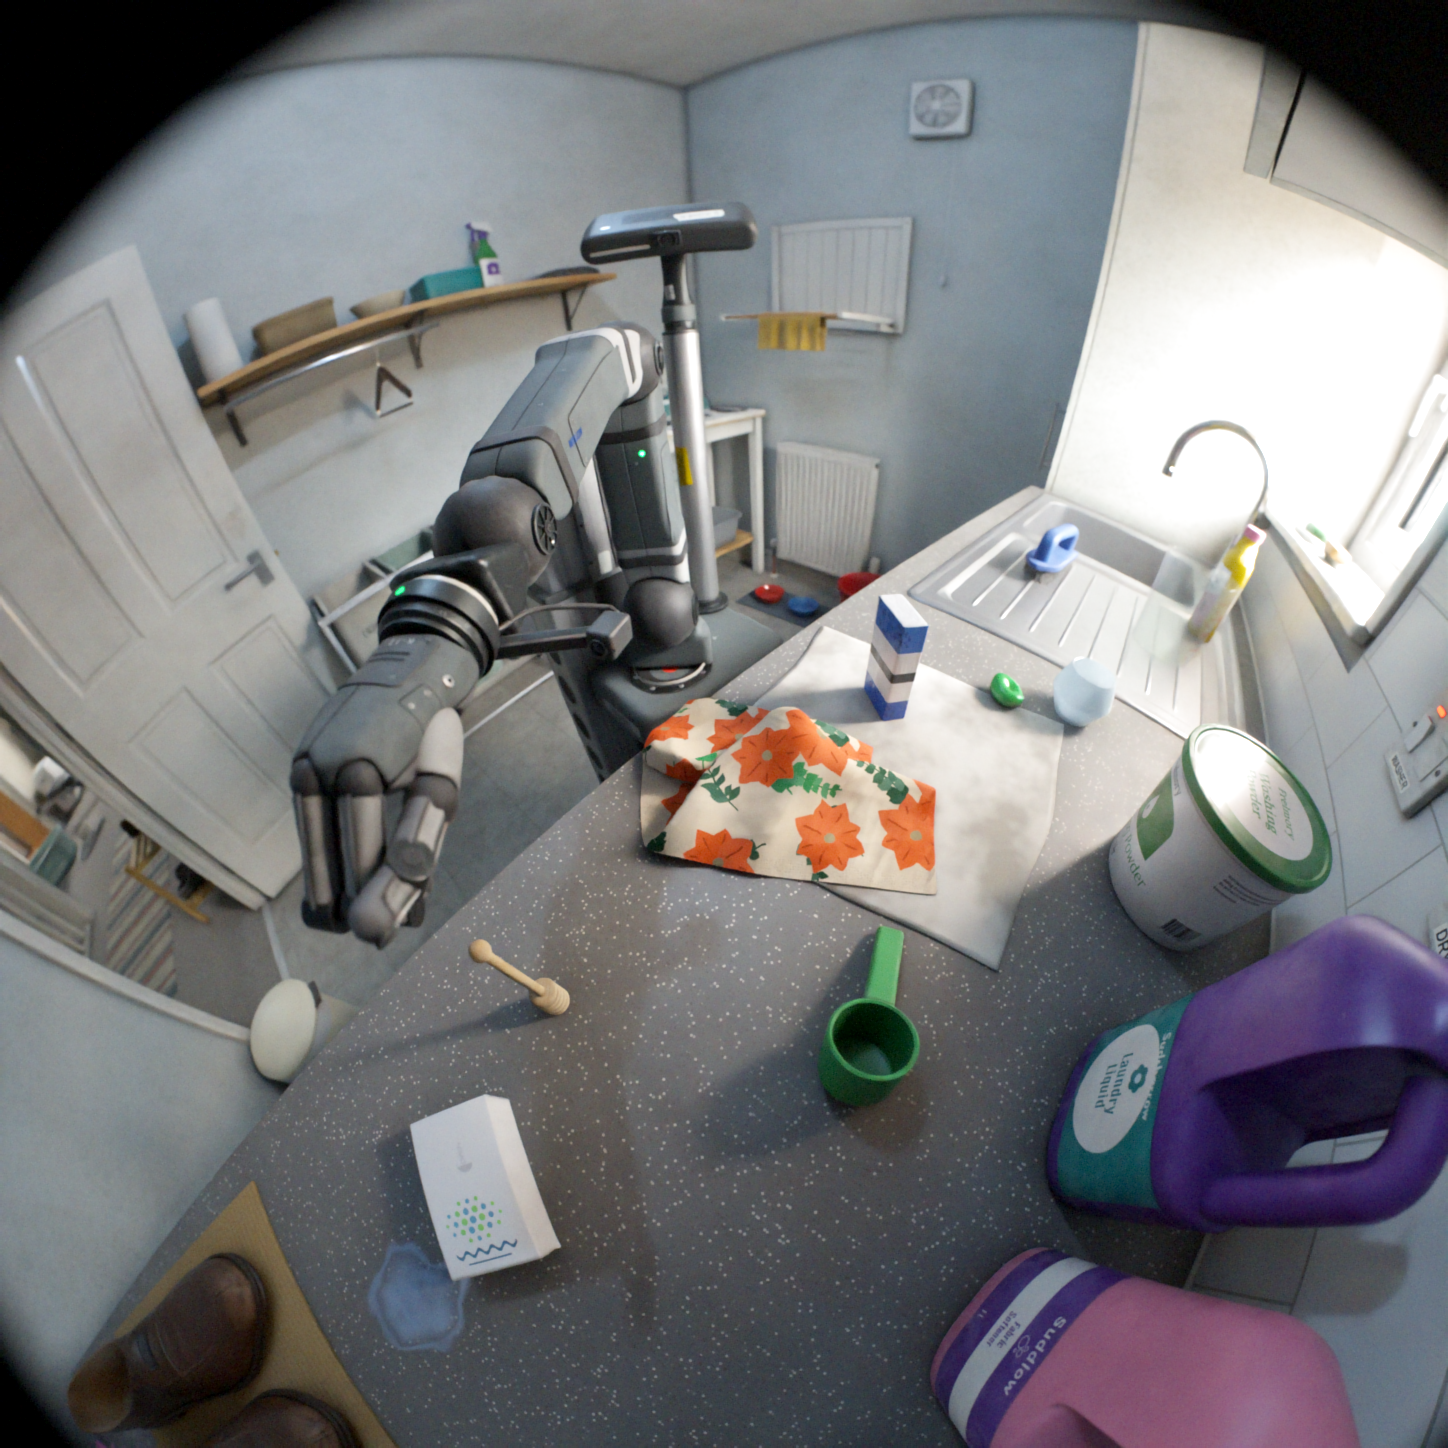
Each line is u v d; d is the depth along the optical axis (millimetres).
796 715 376
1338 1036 86
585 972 316
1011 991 302
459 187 557
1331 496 494
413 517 1267
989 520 801
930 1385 163
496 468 219
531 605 668
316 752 120
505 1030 290
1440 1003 57
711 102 627
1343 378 316
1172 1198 130
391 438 1031
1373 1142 112
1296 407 436
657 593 597
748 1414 158
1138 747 437
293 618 1013
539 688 1913
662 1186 238
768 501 2136
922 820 380
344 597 1182
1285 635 477
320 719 129
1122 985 297
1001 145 492
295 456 820
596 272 992
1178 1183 131
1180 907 277
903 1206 229
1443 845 139
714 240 322
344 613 1010
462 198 594
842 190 826
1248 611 660
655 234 303
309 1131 231
